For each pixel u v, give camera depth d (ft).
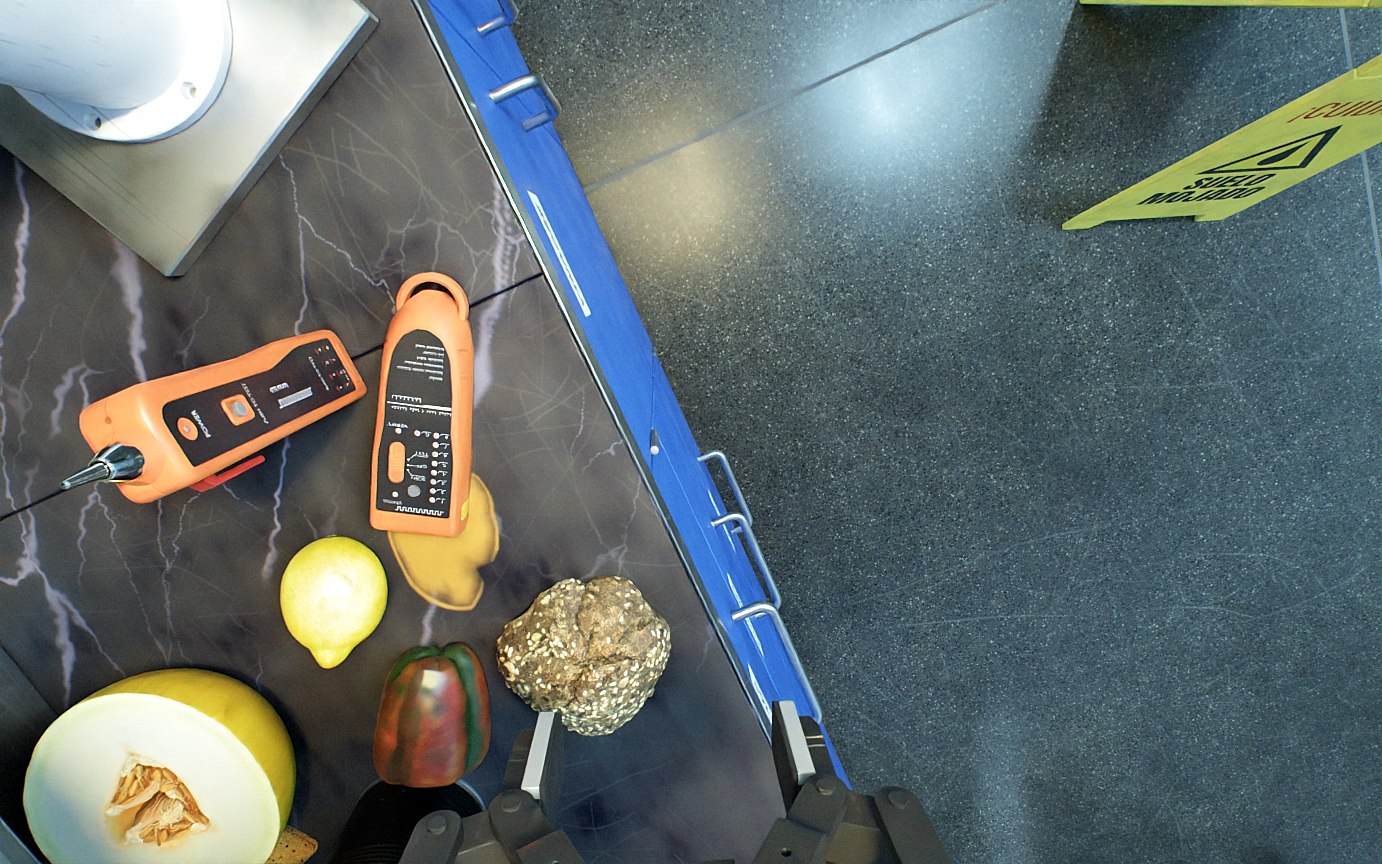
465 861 0.613
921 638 5.096
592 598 1.591
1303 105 2.860
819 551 4.878
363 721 1.716
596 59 4.004
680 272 4.337
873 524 4.842
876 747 5.329
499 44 2.670
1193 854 5.742
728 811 1.835
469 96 1.432
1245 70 4.172
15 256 1.402
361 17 1.267
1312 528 4.999
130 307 1.437
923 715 5.272
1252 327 4.590
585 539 1.616
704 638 1.697
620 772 1.788
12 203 1.376
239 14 1.258
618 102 4.069
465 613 1.652
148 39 1.147
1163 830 5.662
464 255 1.439
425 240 1.428
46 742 1.380
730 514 2.904
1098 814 5.590
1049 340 4.553
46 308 1.430
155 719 1.377
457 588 1.632
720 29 3.992
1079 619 5.112
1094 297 4.492
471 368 1.445
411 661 1.555
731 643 1.822
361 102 1.356
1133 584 5.055
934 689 5.215
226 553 1.586
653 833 1.843
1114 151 4.261
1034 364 4.591
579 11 3.937
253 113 1.301
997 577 4.992
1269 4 2.948
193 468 0.935
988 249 4.383
